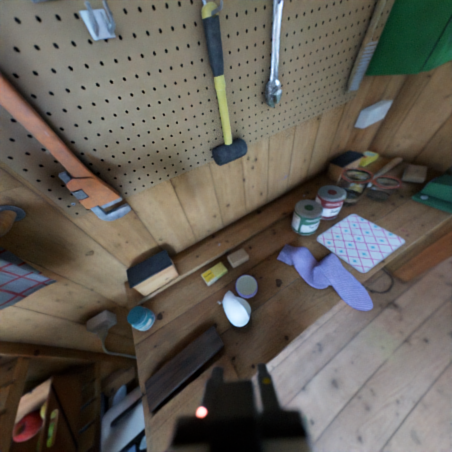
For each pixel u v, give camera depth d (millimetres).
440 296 1278
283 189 921
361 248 662
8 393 560
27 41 292
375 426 950
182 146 497
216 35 369
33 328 635
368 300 547
